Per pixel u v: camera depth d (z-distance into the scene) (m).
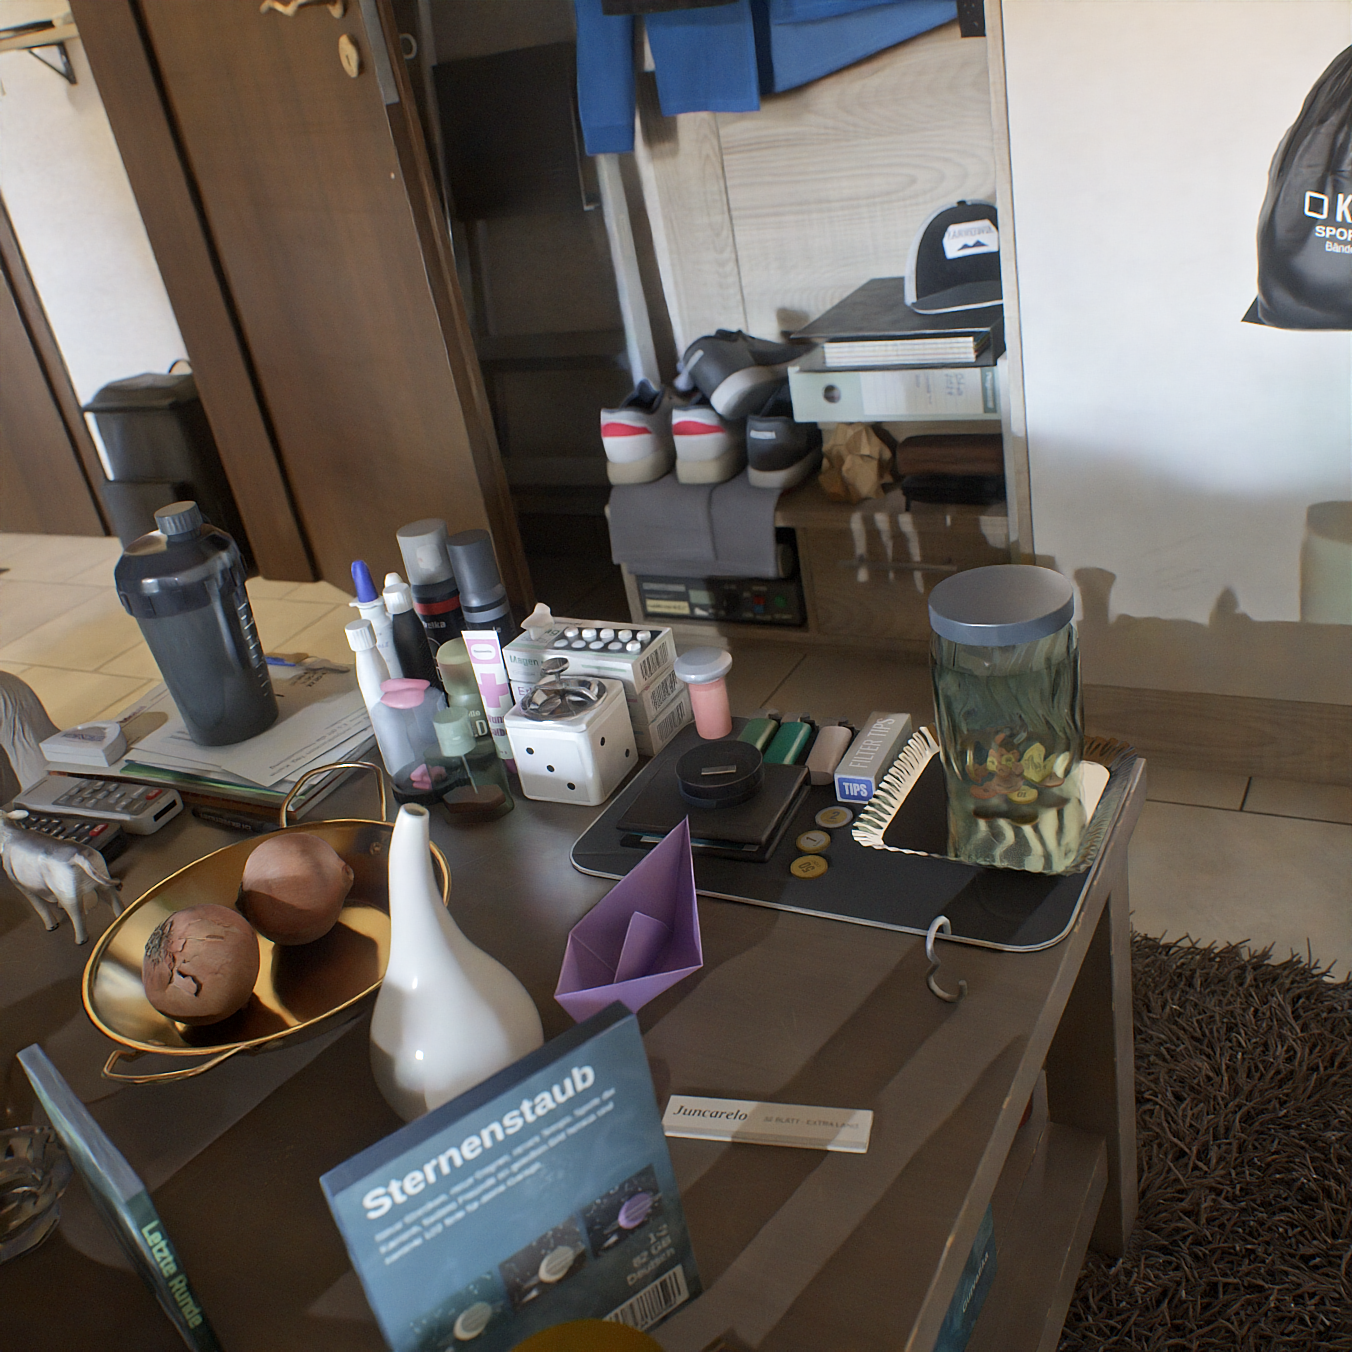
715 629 2.215
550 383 2.568
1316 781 1.640
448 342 1.941
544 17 2.223
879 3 1.812
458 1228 0.536
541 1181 0.554
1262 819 1.604
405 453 2.212
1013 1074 0.720
